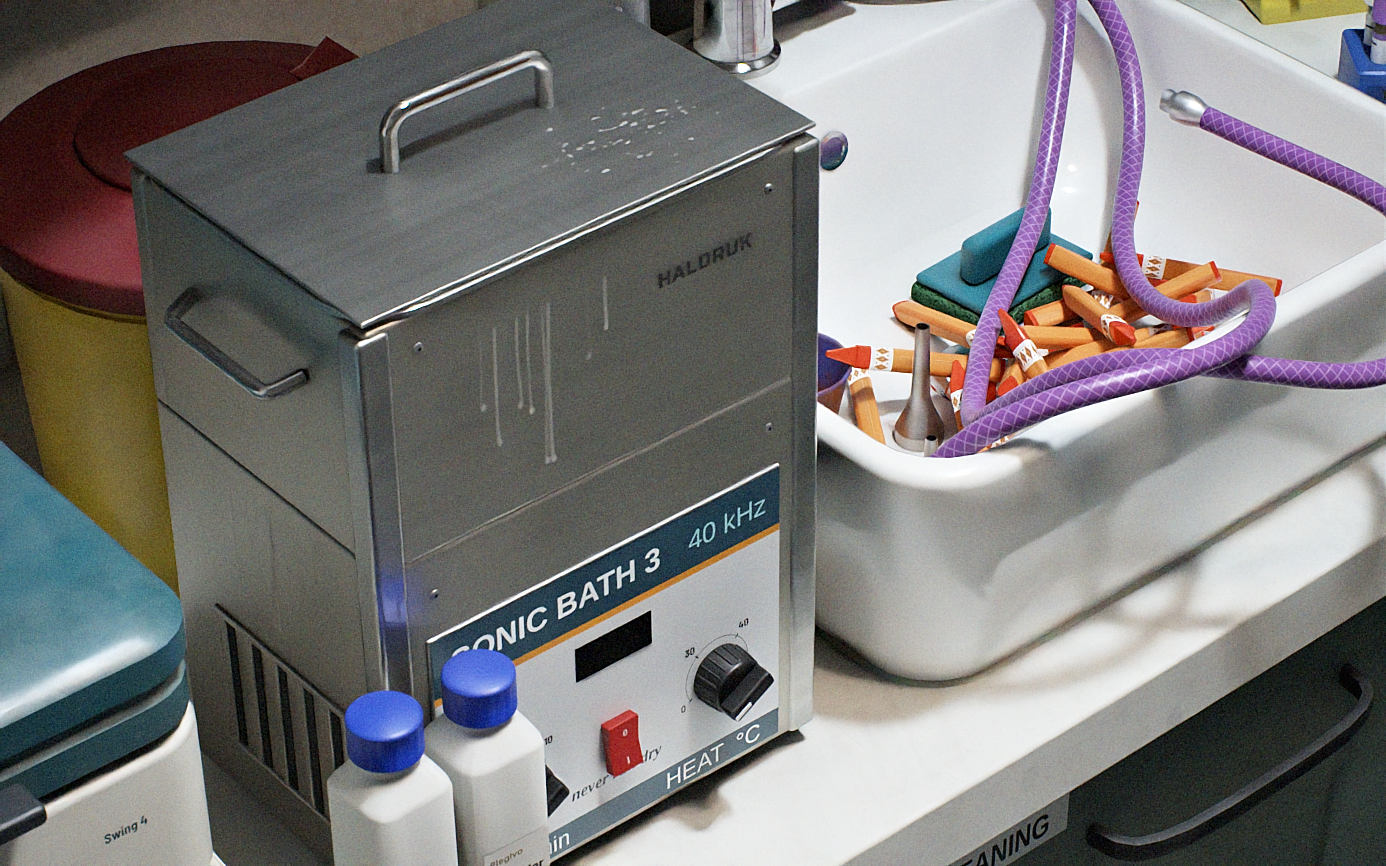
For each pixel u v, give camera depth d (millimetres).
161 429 1509
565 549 1461
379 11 1986
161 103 1681
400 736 1375
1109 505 1647
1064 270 1867
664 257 1422
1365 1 2087
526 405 1407
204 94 1688
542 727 1500
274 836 1585
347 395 1349
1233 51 1881
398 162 1414
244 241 1375
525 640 1467
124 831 1342
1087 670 1676
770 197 1448
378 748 1377
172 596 1336
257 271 1378
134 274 1588
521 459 1419
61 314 1616
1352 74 2090
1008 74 1934
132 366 1620
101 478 1678
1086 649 1690
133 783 1334
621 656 1513
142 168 1423
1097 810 1734
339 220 1386
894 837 1587
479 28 1515
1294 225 1875
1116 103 1955
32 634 1305
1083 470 1607
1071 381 1625
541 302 1386
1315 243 1865
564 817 1538
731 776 1616
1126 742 1684
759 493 1527
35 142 1672
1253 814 1843
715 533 1519
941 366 1791
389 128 1404
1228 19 2211
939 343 1858
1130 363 1607
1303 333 1677
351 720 1382
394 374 1349
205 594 1539
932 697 1661
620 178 1410
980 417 1680
